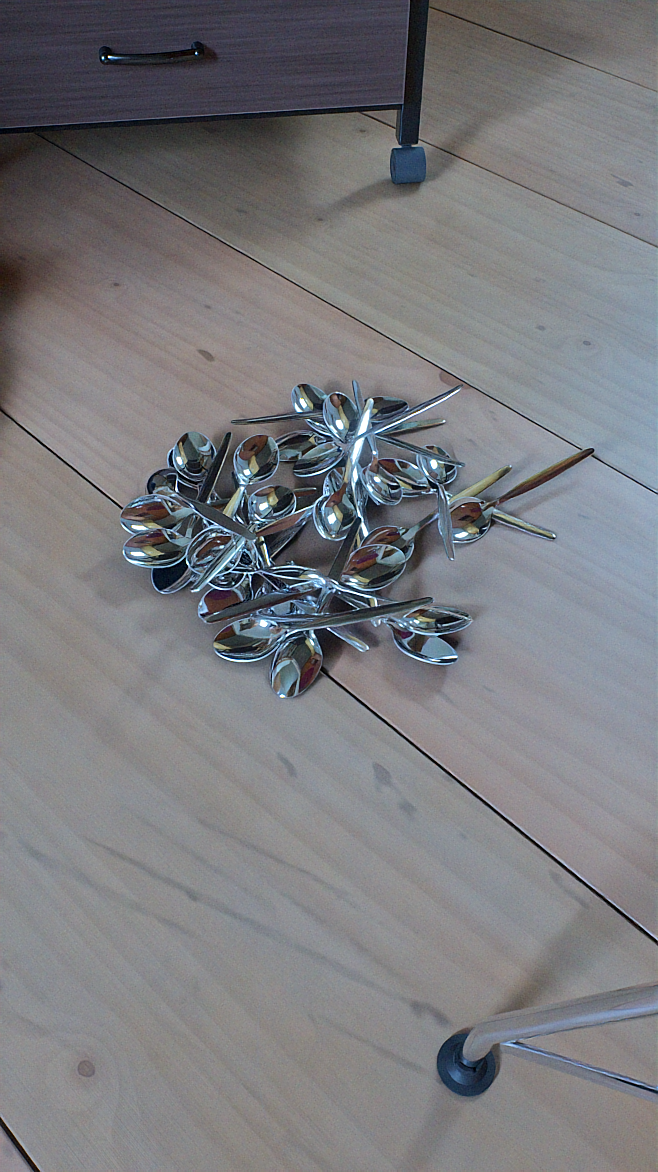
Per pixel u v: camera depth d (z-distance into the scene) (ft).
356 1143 1.493
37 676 2.030
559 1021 1.263
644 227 3.163
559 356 2.729
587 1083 1.549
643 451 2.485
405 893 1.743
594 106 3.703
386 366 2.693
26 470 2.418
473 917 1.717
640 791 1.876
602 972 1.659
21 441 2.485
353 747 1.931
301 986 1.639
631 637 2.110
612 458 2.467
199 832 1.813
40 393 2.605
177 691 2.010
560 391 2.632
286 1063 1.563
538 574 2.221
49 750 1.919
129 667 2.047
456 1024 1.603
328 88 3.033
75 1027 1.594
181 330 2.787
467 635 2.109
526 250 3.068
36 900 1.728
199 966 1.658
